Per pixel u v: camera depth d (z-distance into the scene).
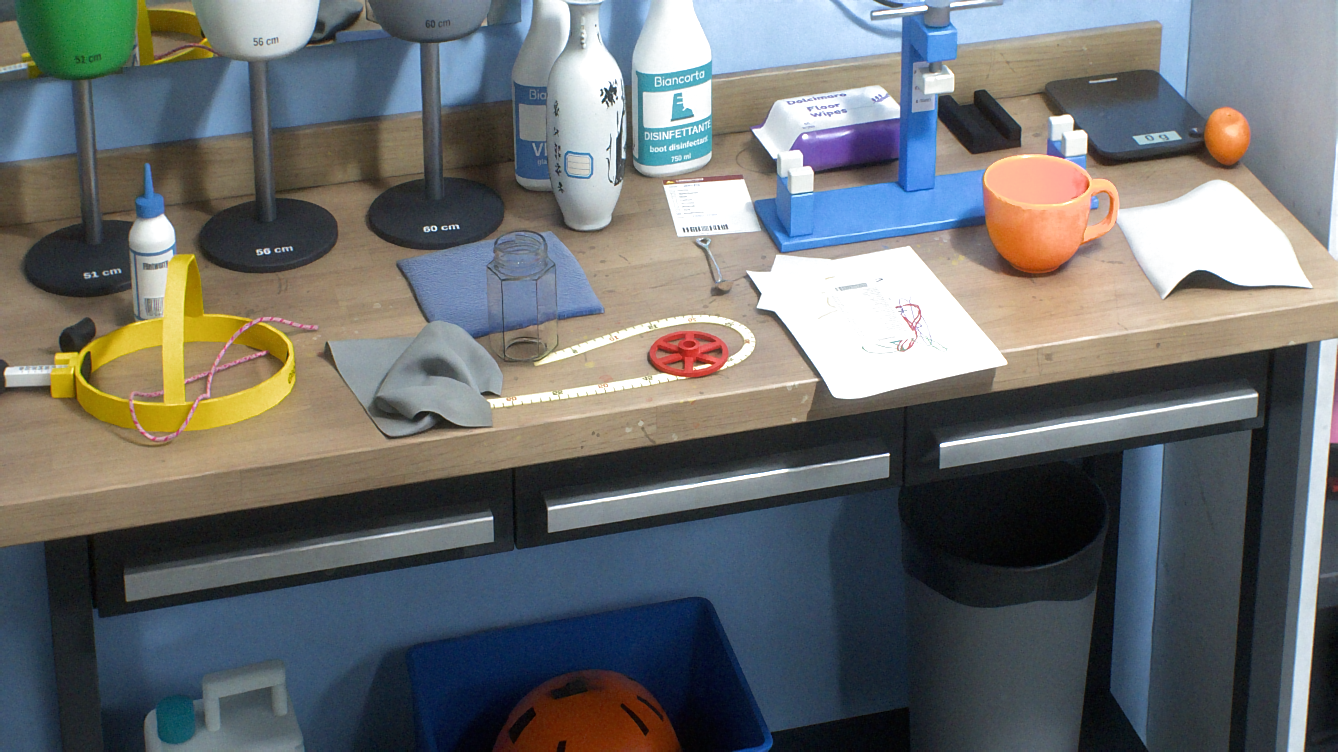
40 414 2.906
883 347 3.025
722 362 2.985
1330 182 3.311
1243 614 3.326
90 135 3.171
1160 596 3.933
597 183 3.232
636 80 3.363
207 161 3.331
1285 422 3.216
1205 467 3.741
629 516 2.975
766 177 3.400
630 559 3.697
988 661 3.480
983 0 3.230
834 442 3.056
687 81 3.367
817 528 3.763
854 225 3.259
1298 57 3.365
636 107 3.375
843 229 3.250
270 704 3.407
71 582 2.857
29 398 2.936
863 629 3.836
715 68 3.501
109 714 3.557
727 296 3.131
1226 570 3.703
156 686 3.563
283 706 3.384
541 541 2.994
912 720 3.625
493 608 3.663
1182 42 3.676
